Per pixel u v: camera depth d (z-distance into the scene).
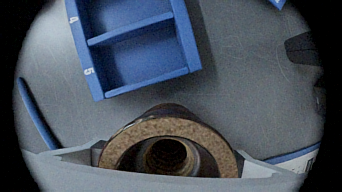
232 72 0.139
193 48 0.111
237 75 0.139
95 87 0.115
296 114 0.148
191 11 0.128
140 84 0.116
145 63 0.131
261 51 0.136
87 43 0.110
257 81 0.141
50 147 0.139
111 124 0.146
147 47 0.129
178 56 0.131
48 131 0.143
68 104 0.141
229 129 0.149
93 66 0.113
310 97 0.145
